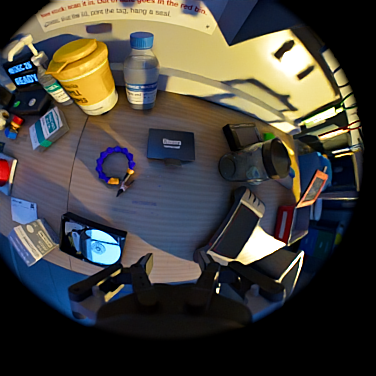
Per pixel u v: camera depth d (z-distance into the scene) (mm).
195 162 259
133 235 197
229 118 314
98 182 212
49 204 175
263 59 156
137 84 180
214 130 291
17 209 141
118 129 247
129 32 147
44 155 197
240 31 111
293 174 285
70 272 616
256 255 221
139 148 245
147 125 261
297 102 230
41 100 193
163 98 288
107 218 197
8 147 169
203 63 218
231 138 271
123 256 180
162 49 192
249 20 82
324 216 786
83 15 87
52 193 183
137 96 214
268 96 262
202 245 213
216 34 138
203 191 246
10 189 145
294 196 305
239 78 236
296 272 206
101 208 200
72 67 105
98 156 225
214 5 80
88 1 62
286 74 163
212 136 285
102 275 50
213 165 265
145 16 113
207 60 207
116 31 141
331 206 748
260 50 139
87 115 241
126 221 203
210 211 237
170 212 223
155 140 237
